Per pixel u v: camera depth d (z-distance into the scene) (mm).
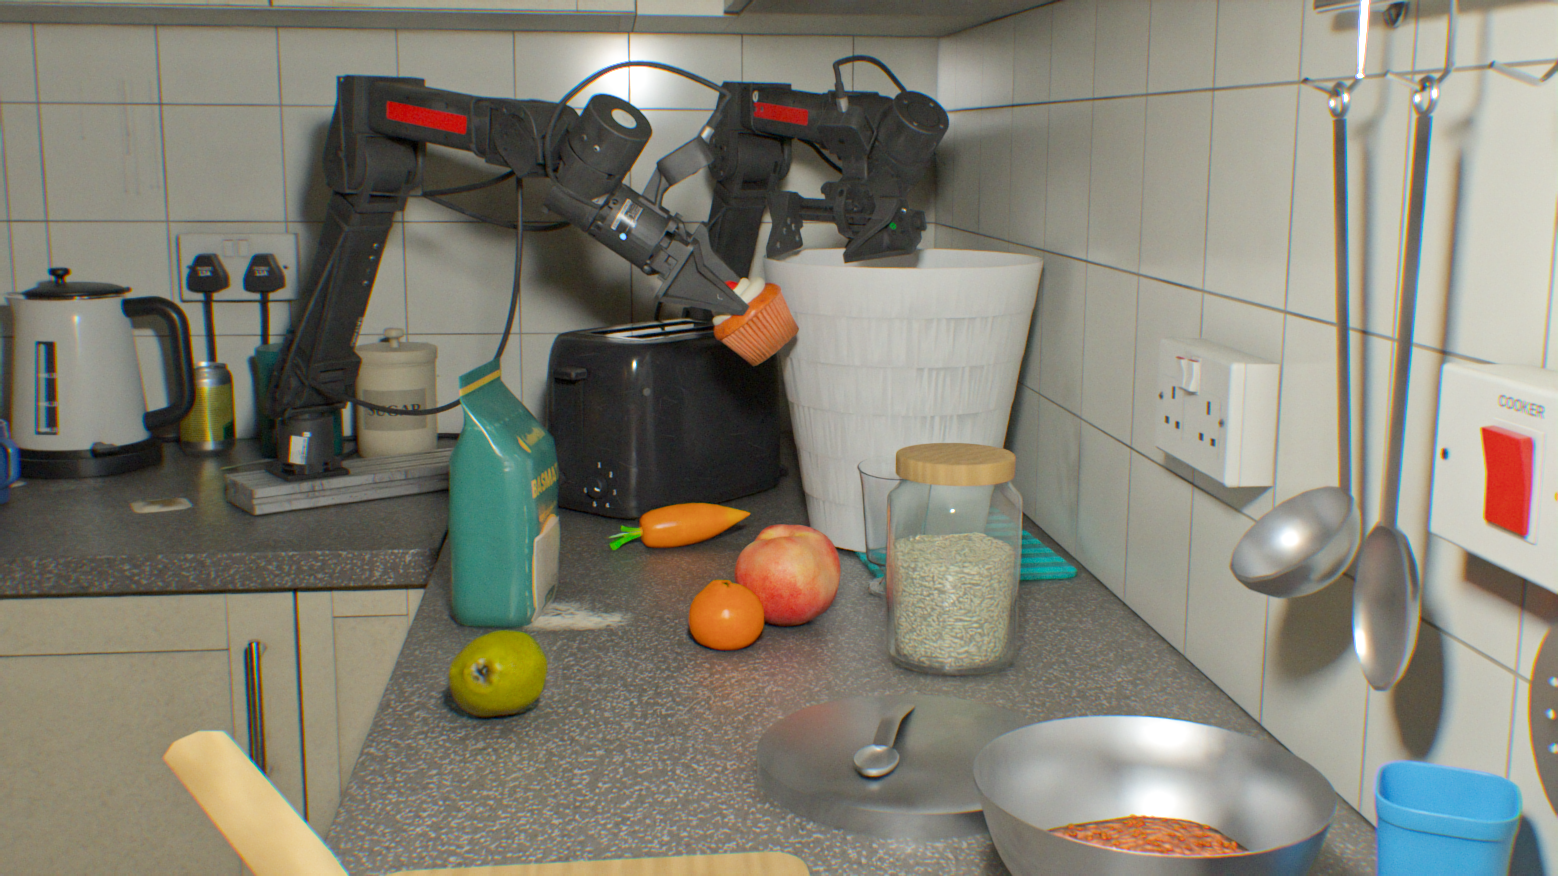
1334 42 989
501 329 2161
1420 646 894
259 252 2073
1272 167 1084
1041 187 1660
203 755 579
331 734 1628
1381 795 780
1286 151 1061
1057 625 1346
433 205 2122
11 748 1597
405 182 1650
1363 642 841
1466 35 838
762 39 2136
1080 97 1520
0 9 1818
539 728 1102
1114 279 1425
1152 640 1307
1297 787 835
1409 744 908
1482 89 823
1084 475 1523
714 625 1254
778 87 1872
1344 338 883
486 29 2088
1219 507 1186
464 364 2164
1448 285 859
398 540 1613
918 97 1628
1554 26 760
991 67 1868
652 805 976
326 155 1614
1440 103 865
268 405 1746
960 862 902
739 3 1681
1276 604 1087
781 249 1595
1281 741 1082
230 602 1592
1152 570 1335
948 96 2105
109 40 2039
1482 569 829
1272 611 1093
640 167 2146
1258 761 862
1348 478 896
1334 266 993
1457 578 854
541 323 2166
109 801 1619
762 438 1818
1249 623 1133
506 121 1442
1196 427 1135
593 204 1416
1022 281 1514
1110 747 896
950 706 1096
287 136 2085
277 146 2086
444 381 2164
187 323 1956
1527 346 786
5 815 1608
